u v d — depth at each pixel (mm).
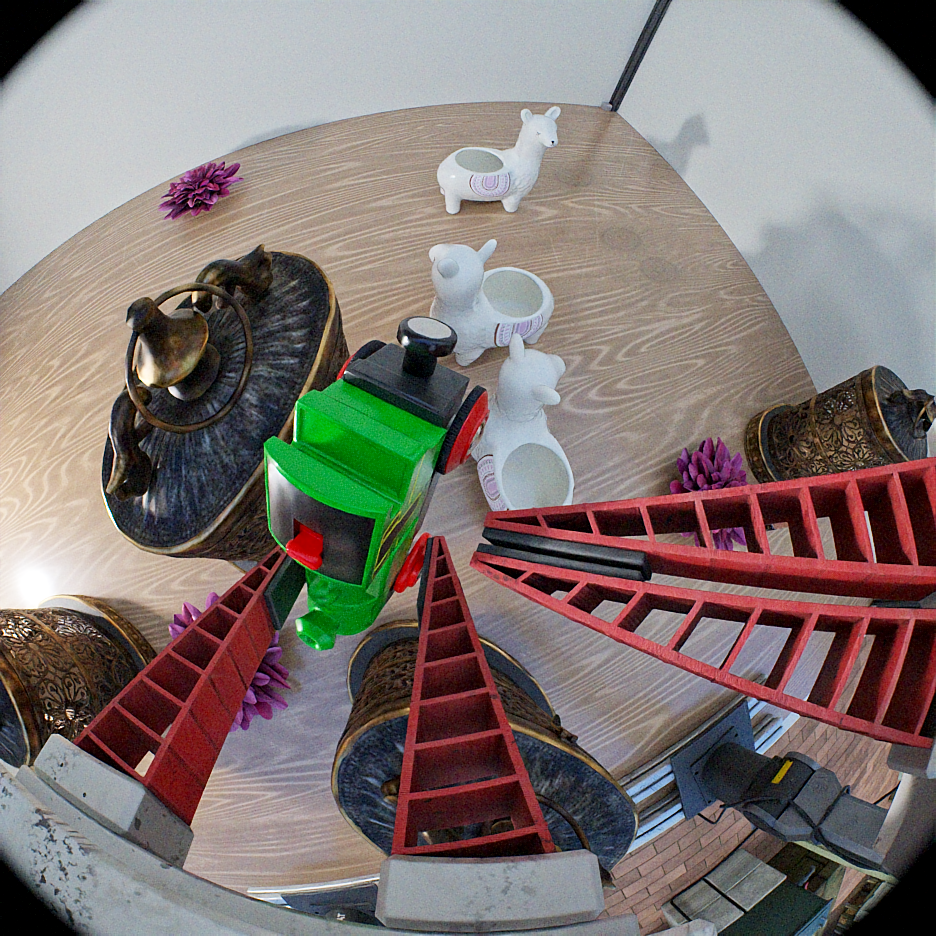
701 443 457
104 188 407
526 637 411
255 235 474
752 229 543
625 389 487
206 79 338
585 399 476
